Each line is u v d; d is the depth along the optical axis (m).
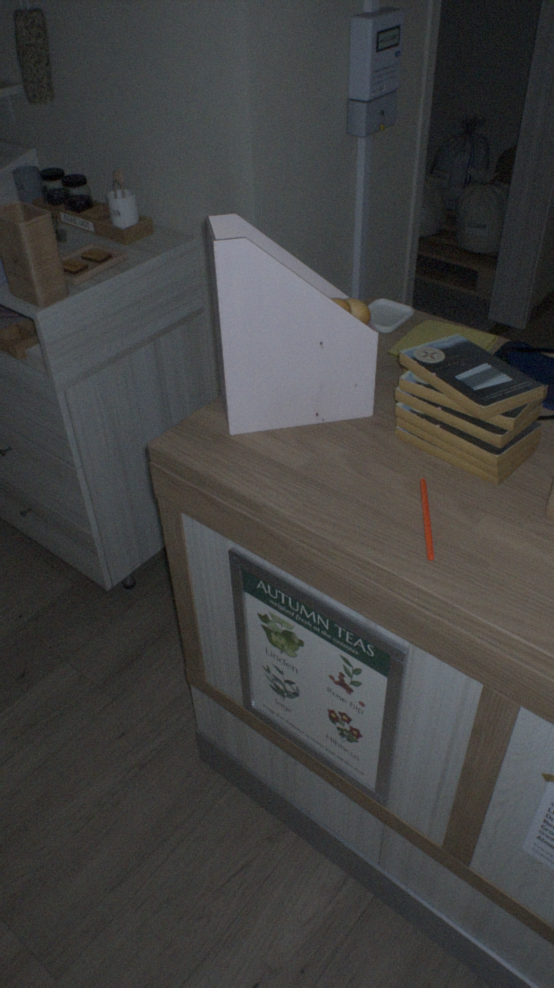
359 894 1.532
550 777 0.971
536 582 0.931
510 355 1.298
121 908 1.523
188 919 1.505
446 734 1.071
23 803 1.696
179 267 1.751
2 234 1.455
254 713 1.426
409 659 1.032
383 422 1.193
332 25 1.564
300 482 1.087
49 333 1.536
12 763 1.771
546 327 3.259
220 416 1.217
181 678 1.939
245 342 1.078
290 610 1.156
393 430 1.176
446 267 3.735
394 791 1.259
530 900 1.165
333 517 1.029
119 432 1.814
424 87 1.904
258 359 1.100
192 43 1.480
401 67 1.812
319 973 1.427
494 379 1.048
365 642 1.071
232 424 1.165
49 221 1.438
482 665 0.932
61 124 1.853
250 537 1.117
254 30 1.404
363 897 1.527
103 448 1.793
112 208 1.713
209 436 1.177
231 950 1.461
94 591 2.173
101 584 2.027
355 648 1.096
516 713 0.939
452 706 1.026
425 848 1.285
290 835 1.626
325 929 1.484
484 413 0.999
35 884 1.563
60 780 1.736
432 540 0.981
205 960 1.449
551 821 1.018
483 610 0.899
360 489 1.072
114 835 1.636
